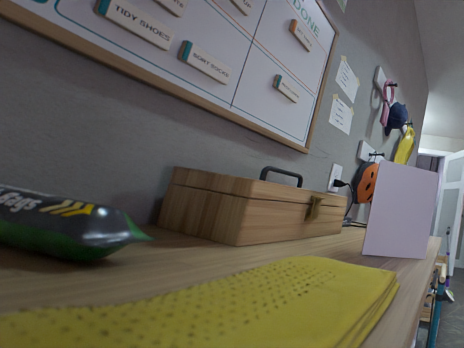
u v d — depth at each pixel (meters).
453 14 1.521
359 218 1.136
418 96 2.062
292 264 0.203
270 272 0.177
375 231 0.389
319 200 0.440
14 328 0.057
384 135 1.318
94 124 0.247
